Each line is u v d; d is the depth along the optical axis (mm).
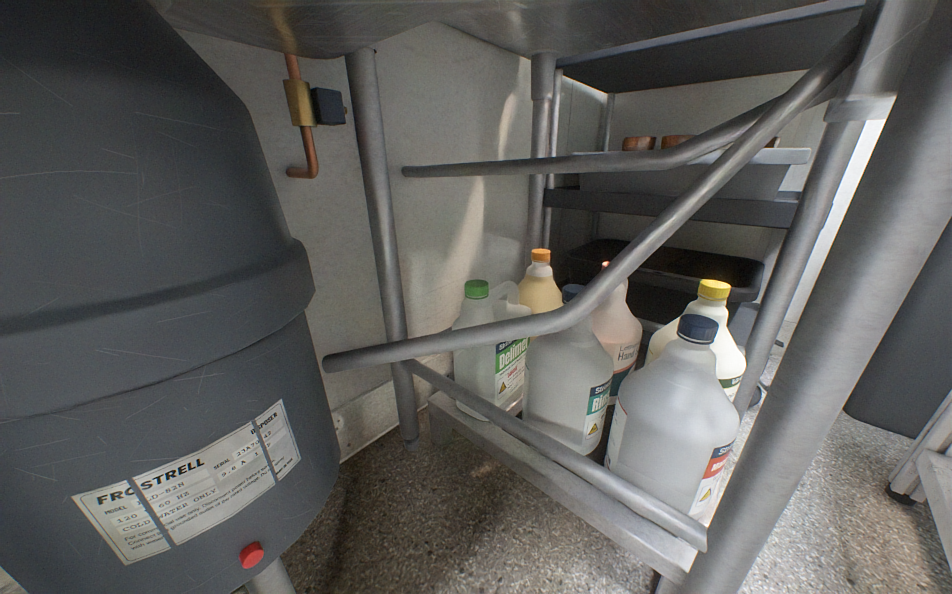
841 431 806
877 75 210
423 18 262
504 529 585
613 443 499
